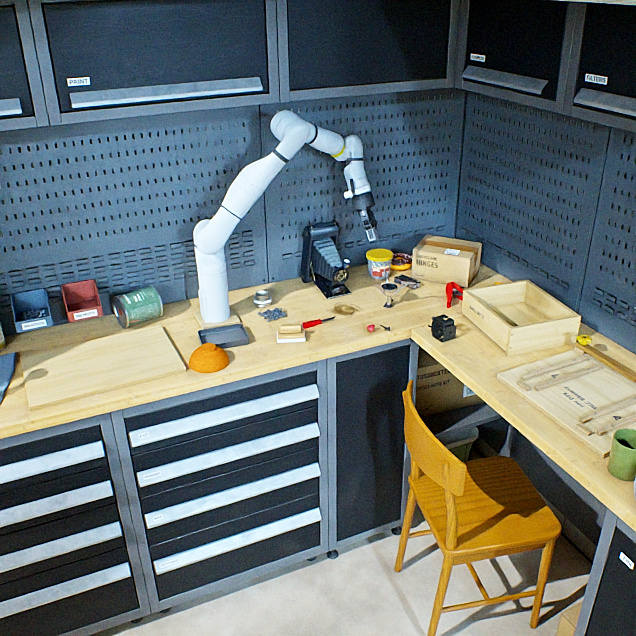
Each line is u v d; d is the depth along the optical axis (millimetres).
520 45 1919
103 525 2023
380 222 2596
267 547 2359
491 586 2419
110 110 1833
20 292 2128
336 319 2246
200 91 1887
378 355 2190
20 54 1685
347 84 2090
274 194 2360
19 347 2109
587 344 1990
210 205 2279
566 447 1635
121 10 1738
